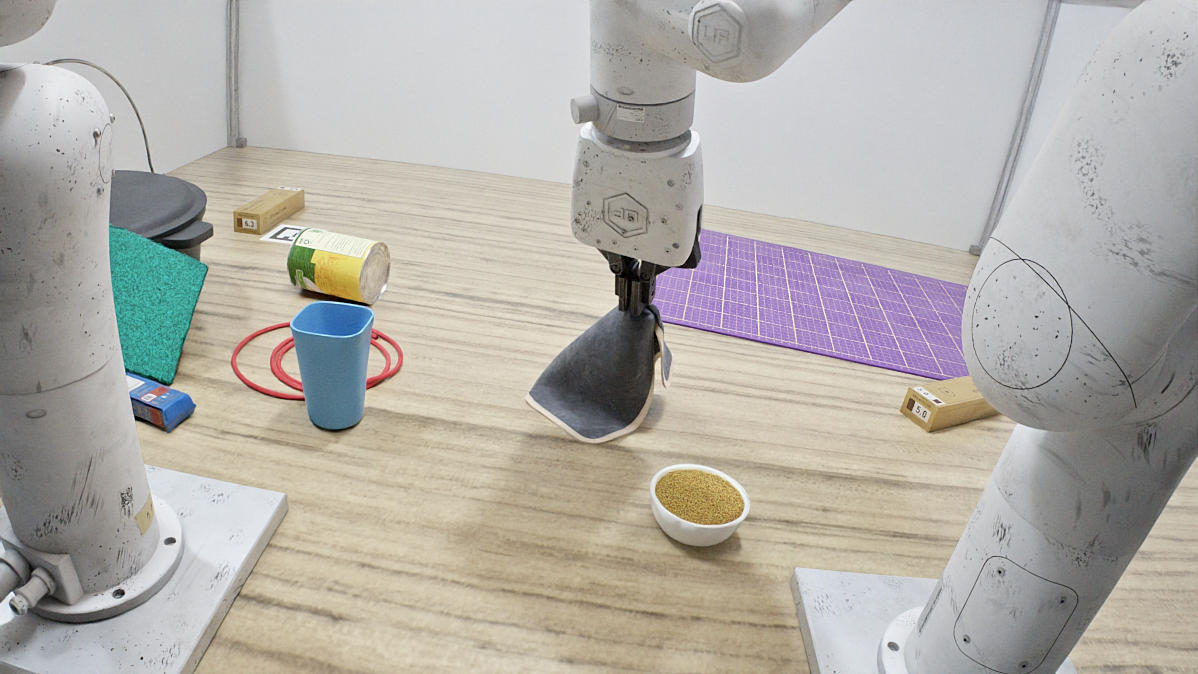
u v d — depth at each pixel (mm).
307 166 1379
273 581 458
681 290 1030
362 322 628
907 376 887
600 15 446
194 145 1327
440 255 1034
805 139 1427
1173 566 585
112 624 377
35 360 313
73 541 363
